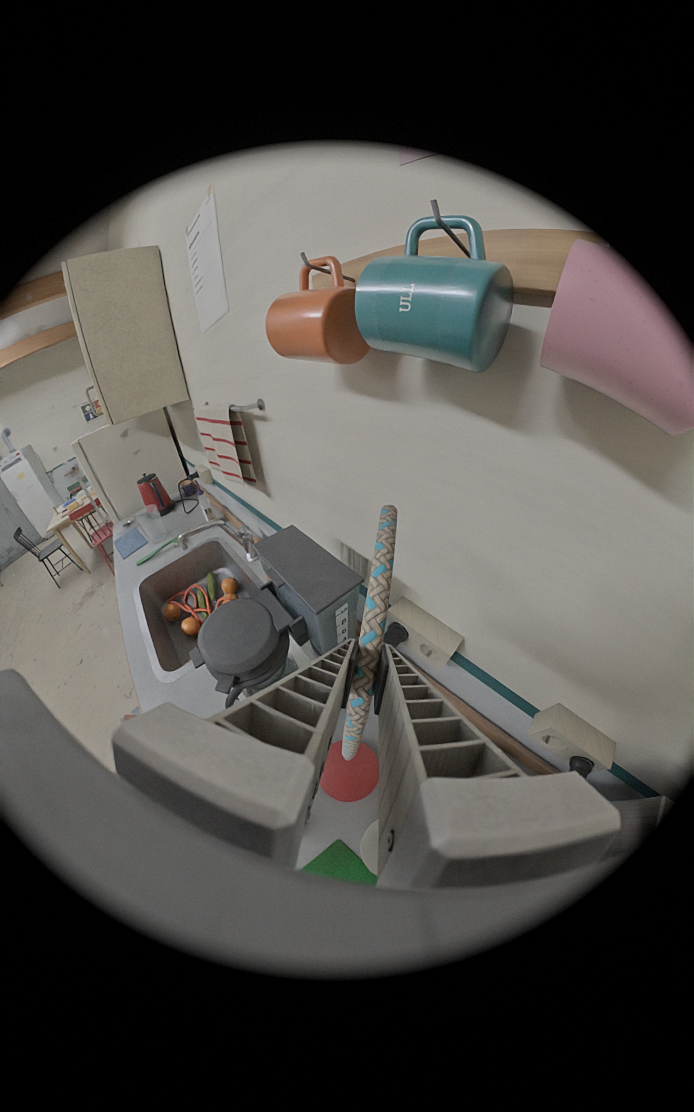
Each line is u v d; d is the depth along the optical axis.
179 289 0.405
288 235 0.171
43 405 2.249
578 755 0.198
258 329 0.320
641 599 0.130
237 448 0.549
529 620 0.247
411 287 0.094
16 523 2.429
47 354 1.851
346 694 0.088
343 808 0.334
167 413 1.198
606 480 0.127
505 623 0.279
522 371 0.137
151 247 0.321
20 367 1.605
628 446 0.102
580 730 0.209
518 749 0.334
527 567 0.223
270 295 0.257
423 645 0.393
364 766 0.317
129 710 1.167
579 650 0.202
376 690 0.096
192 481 1.390
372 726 0.452
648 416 0.058
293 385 0.345
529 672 0.276
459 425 0.207
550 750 0.240
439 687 0.457
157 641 0.652
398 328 0.121
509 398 0.158
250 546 0.815
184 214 0.211
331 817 0.322
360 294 0.115
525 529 0.208
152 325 0.500
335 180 0.092
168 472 1.326
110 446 0.996
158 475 1.287
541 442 0.157
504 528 0.226
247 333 0.344
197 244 0.259
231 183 0.127
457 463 0.232
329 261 0.131
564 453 0.146
